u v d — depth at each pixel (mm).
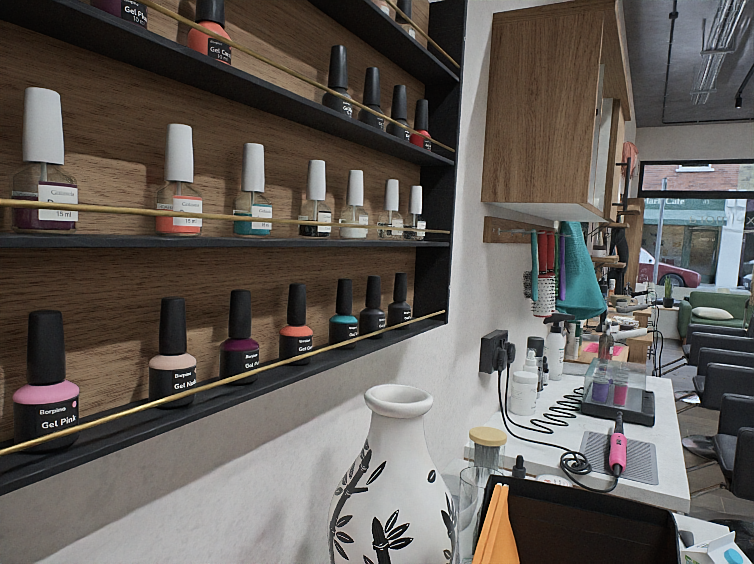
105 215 359
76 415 310
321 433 643
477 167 1109
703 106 6713
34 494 337
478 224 1151
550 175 1077
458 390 1127
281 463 574
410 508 533
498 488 464
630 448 1227
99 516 380
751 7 3914
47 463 286
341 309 595
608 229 4695
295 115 502
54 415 296
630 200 6011
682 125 7816
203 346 450
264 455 546
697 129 7742
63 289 337
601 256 3018
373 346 619
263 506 552
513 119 1105
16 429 295
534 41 1075
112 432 332
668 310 7826
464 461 1119
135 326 388
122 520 398
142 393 398
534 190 1094
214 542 490
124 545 402
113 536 392
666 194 8065
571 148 1055
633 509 450
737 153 7534
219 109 442
